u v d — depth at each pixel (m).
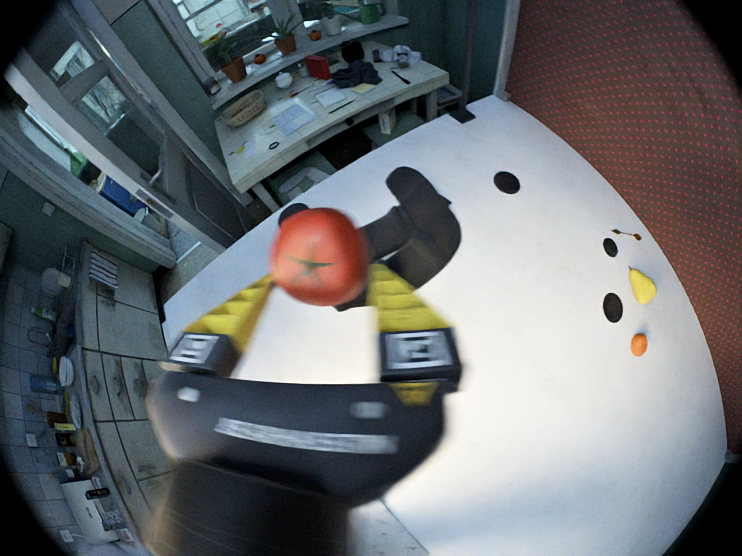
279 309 0.537
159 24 0.509
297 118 0.947
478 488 0.349
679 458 0.192
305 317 0.522
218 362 0.095
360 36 1.143
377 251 0.537
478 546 0.290
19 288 0.540
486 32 1.059
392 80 0.954
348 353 0.484
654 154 0.311
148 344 1.263
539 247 0.488
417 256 0.518
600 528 0.214
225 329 0.127
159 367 1.252
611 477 0.270
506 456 0.362
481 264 0.499
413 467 0.057
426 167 0.602
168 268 1.757
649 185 0.371
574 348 0.404
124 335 1.087
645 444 0.268
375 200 0.591
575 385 0.379
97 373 0.753
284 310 0.535
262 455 0.056
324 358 0.487
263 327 0.529
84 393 0.590
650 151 0.319
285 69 1.127
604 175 0.507
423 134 0.645
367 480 0.050
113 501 0.388
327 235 0.138
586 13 0.219
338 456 0.056
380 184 0.605
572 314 0.428
